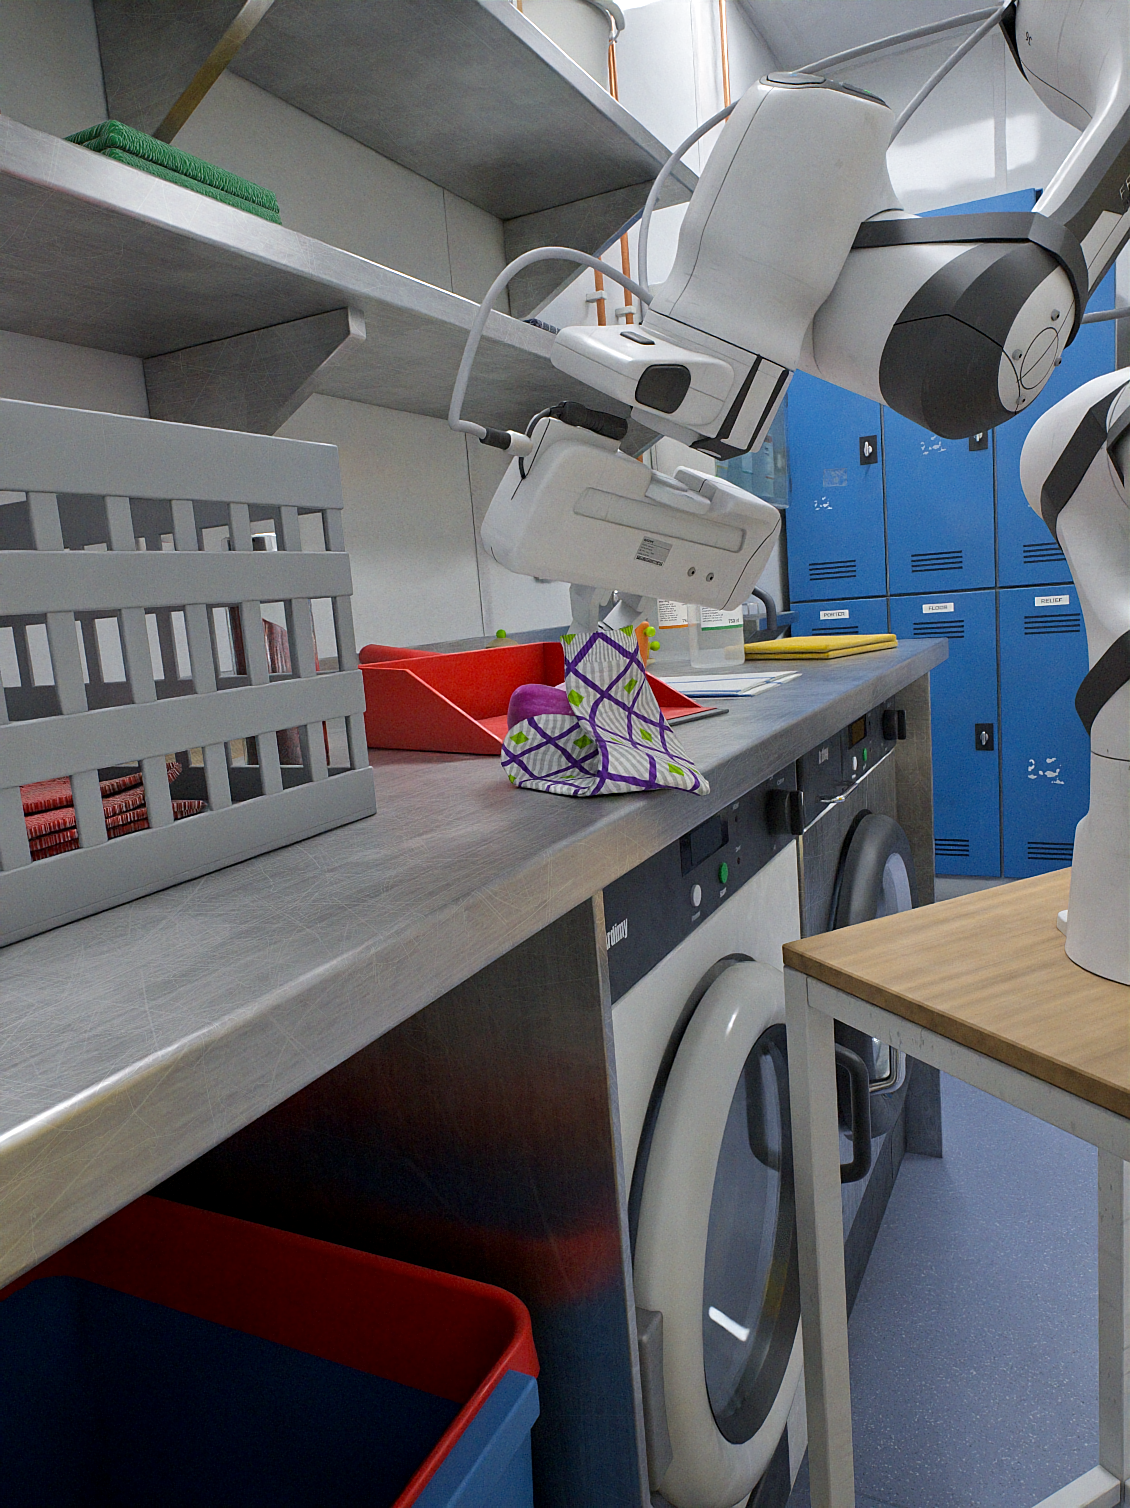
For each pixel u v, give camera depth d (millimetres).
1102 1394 997
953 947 738
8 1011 317
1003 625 2930
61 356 1007
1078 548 670
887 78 3271
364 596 1417
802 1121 780
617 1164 602
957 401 534
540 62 1233
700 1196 753
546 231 1705
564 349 534
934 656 1515
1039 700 2920
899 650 1455
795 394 3083
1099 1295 984
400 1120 671
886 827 1419
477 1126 642
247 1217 757
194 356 1053
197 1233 733
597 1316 625
